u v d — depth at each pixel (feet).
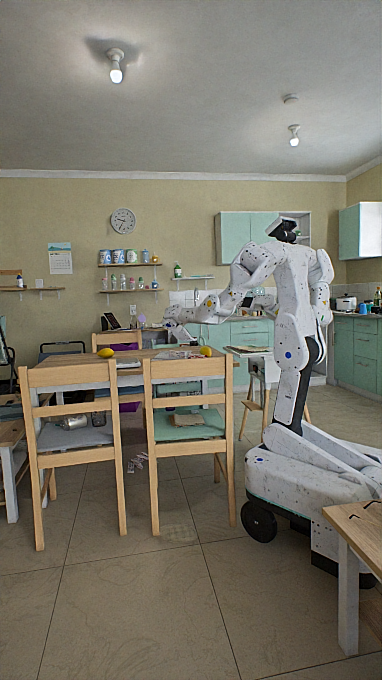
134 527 5.763
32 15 5.972
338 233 15.335
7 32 6.322
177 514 6.060
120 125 9.865
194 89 8.301
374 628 3.394
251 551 5.115
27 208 13.132
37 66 7.263
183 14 6.085
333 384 13.783
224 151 11.947
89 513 6.195
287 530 5.534
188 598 4.363
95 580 4.704
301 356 4.959
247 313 14.161
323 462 4.936
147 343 14.315
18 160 11.972
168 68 7.501
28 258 13.300
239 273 4.824
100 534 5.626
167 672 3.511
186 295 14.449
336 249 15.389
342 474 4.651
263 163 13.198
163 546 5.294
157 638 3.866
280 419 5.507
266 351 7.694
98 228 13.626
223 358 5.342
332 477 4.681
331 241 15.314
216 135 10.730
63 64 7.235
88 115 9.263
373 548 3.045
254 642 3.776
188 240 14.258
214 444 5.623
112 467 7.862
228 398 5.463
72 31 6.362
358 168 14.083
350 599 3.517
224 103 8.961
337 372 13.462
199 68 7.544
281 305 5.290
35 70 7.385
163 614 4.156
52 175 13.123
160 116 9.469
